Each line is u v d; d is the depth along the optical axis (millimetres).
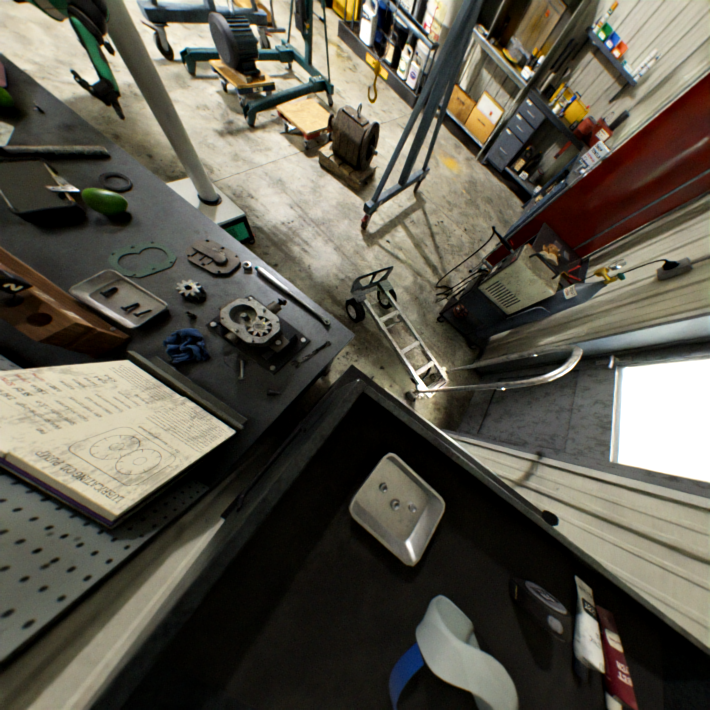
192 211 683
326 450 298
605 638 354
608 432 951
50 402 329
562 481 849
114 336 494
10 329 464
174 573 333
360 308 1562
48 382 349
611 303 1286
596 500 735
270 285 703
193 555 374
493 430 1509
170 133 975
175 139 999
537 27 2524
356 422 324
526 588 318
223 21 1613
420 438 286
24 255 508
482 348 2061
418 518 311
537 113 2785
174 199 674
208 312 613
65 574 226
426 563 301
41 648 197
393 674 239
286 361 639
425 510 317
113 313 530
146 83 822
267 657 220
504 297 1523
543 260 1286
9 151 543
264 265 716
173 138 994
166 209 656
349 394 248
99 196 547
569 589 370
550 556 376
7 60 620
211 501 506
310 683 226
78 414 340
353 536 279
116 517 276
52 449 284
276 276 720
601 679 342
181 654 201
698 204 1290
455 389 1108
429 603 287
